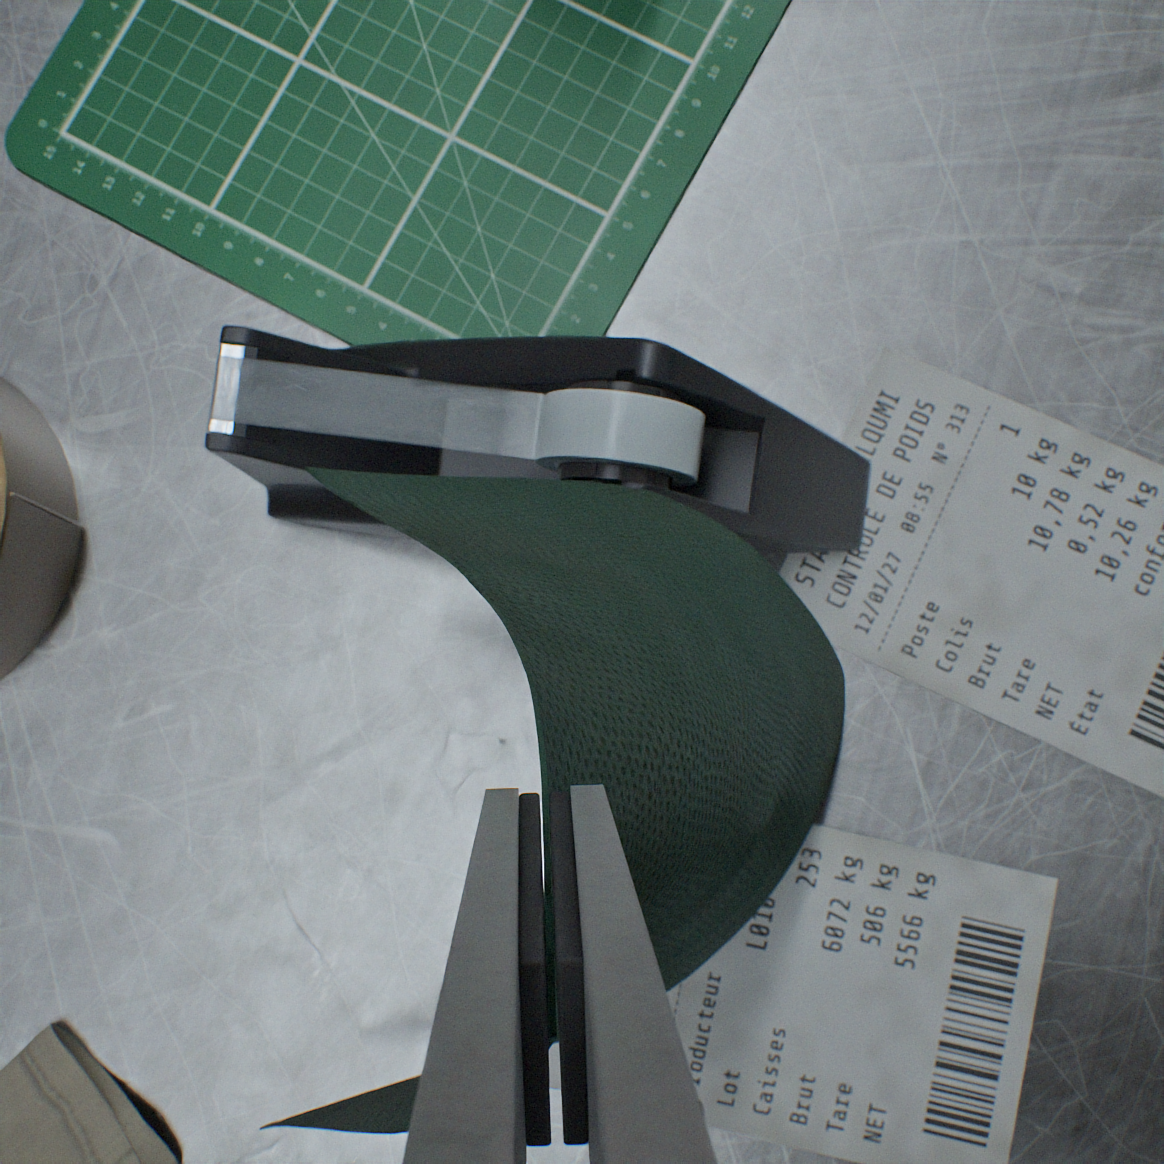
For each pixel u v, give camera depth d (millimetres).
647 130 420
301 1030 395
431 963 395
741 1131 383
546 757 156
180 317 424
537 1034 115
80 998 400
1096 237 410
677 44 423
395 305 418
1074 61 418
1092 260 409
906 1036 384
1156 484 399
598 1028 98
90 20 436
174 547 415
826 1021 386
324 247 422
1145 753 390
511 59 426
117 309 426
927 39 421
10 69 438
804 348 411
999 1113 380
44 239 430
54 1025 395
